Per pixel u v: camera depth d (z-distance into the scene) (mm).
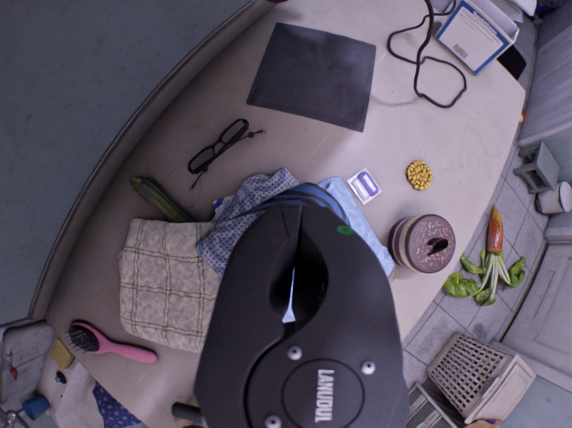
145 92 378
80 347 392
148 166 430
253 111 432
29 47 145
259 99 431
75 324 402
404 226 365
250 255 103
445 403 1147
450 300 1250
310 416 58
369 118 427
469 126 422
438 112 425
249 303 86
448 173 417
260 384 65
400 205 416
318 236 117
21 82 164
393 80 431
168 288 383
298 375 68
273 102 431
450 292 1181
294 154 425
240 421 56
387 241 413
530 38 1362
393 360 70
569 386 463
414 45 436
